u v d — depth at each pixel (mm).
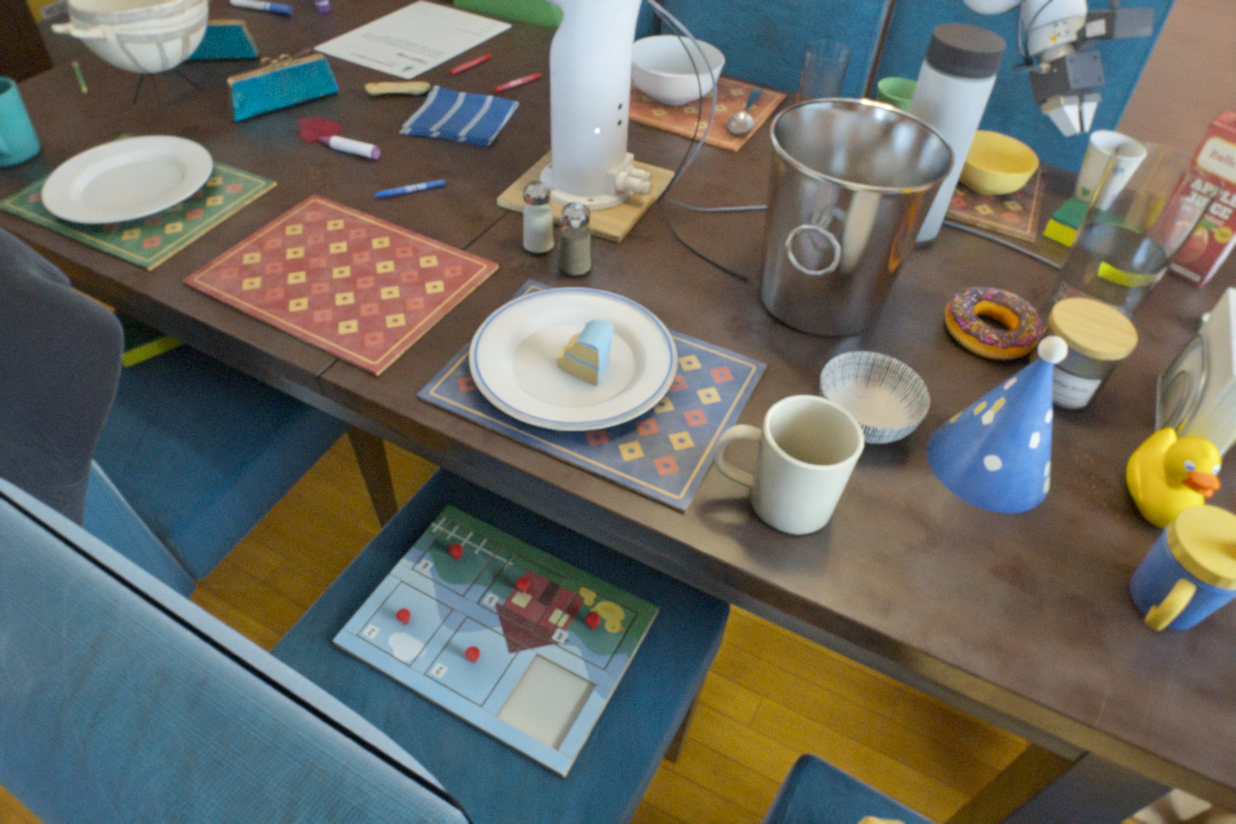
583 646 906
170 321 903
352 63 1326
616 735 853
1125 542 716
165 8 1053
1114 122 1373
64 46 2763
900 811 815
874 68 1842
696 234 1019
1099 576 689
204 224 982
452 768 817
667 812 1242
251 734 327
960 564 693
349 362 829
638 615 936
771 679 1404
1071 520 731
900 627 648
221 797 306
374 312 880
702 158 1153
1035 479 725
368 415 817
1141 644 644
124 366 1191
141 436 1098
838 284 831
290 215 1002
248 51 1315
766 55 1569
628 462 749
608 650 904
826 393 809
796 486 657
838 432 695
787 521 693
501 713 854
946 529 718
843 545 702
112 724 322
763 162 1154
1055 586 681
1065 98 1002
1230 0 1436
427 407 793
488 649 898
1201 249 973
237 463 1092
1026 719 626
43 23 2659
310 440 1206
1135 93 1615
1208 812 956
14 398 638
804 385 838
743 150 1175
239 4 1477
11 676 333
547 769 820
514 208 1033
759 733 1336
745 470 756
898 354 879
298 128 1166
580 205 895
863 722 1356
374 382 813
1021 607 665
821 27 1486
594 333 789
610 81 924
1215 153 913
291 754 323
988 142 1143
